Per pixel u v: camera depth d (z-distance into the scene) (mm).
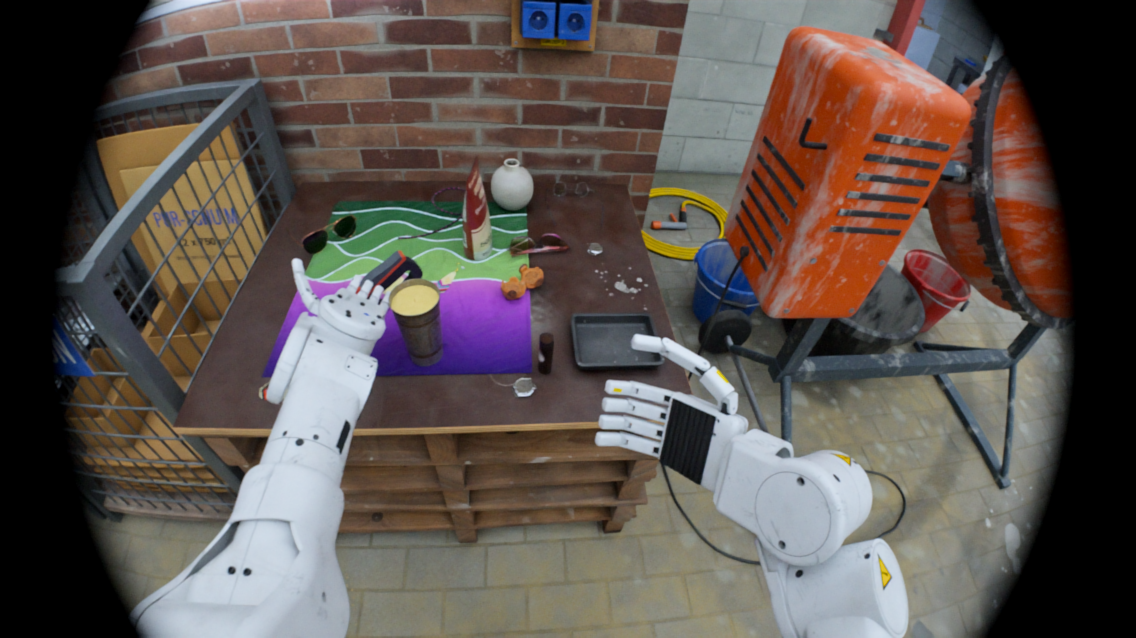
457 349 838
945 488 1369
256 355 795
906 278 1794
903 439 1495
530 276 952
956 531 1267
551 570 1161
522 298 940
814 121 709
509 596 1111
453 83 1087
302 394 422
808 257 780
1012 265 796
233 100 901
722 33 2088
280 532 335
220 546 340
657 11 1007
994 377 1719
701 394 1572
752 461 380
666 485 1339
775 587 371
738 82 2263
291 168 1194
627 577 1162
